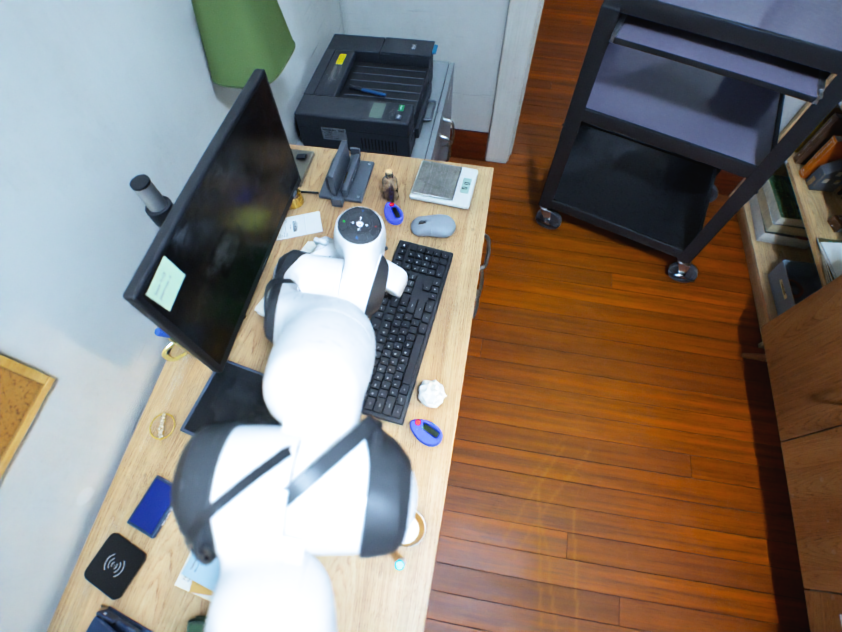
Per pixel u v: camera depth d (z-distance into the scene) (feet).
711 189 6.265
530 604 4.478
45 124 2.088
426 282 3.472
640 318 6.029
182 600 2.514
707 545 4.681
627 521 4.830
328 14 5.316
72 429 2.548
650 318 6.025
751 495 4.907
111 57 2.395
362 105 4.472
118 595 2.504
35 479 2.334
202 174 2.225
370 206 3.909
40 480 2.367
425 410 3.042
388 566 2.590
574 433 5.318
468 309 3.404
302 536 1.177
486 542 4.775
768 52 3.557
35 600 2.420
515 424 5.391
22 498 2.266
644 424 5.341
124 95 2.538
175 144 3.065
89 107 2.318
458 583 4.592
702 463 5.097
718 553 4.639
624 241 6.651
